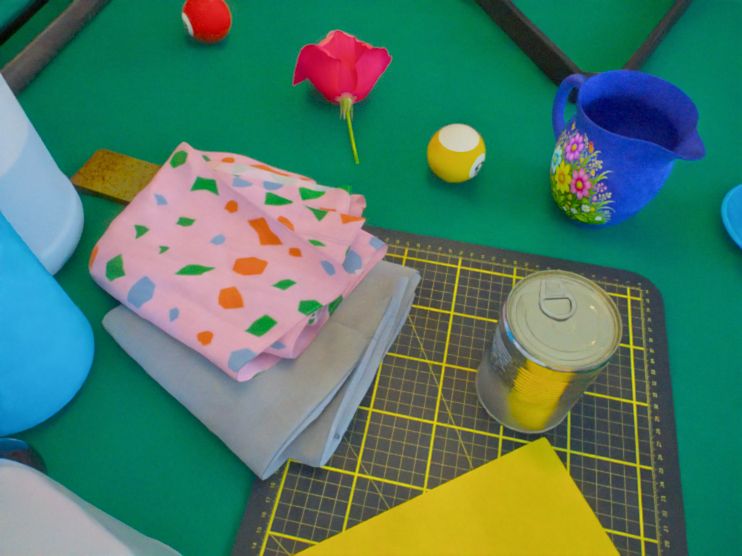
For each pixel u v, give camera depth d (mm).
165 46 698
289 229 483
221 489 403
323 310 458
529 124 629
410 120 630
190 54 690
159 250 470
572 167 486
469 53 701
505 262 518
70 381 420
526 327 356
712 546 388
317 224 510
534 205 561
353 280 483
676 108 481
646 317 487
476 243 533
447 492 401
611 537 388
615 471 413
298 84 662
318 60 588
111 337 470
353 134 615
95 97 641
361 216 549
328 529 387
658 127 510
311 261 475
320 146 603
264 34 716
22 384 380
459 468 412
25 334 364
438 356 462
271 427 396
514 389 383
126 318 451
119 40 703
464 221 548
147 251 468
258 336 418
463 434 426
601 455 419
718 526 396
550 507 397
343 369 411
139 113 628
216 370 420
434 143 544
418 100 649
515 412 404
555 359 344
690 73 685
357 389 421
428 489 403
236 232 494
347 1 762
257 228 497
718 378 459
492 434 426
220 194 511
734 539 391
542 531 388
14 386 376
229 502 398
